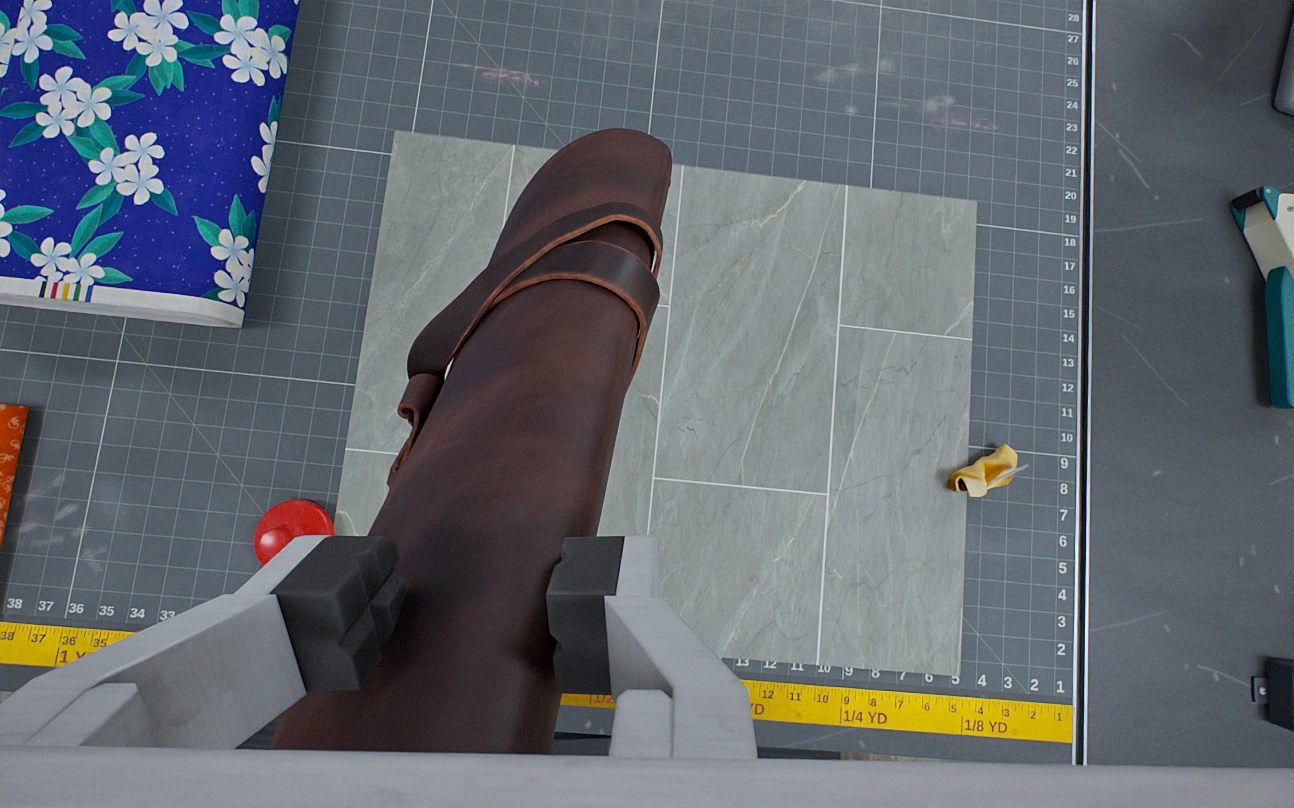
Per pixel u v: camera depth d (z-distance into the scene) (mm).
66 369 540
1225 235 626
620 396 137
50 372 539
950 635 560
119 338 546
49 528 525
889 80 622
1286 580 589
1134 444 595
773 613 552
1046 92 632
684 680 64
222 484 538
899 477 574
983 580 571
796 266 591
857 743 547
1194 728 568
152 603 523
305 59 586
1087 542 581
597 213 175
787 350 581
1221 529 591
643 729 59
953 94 625
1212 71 647
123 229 504
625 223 180
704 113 605
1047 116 629
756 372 576
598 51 605
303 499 540
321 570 88
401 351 558
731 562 555
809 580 558
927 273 598
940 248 602
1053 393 596
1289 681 557
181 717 75
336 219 570
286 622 84
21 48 520
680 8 616
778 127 609
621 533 552
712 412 569
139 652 71
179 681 74
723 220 591
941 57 629
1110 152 629
